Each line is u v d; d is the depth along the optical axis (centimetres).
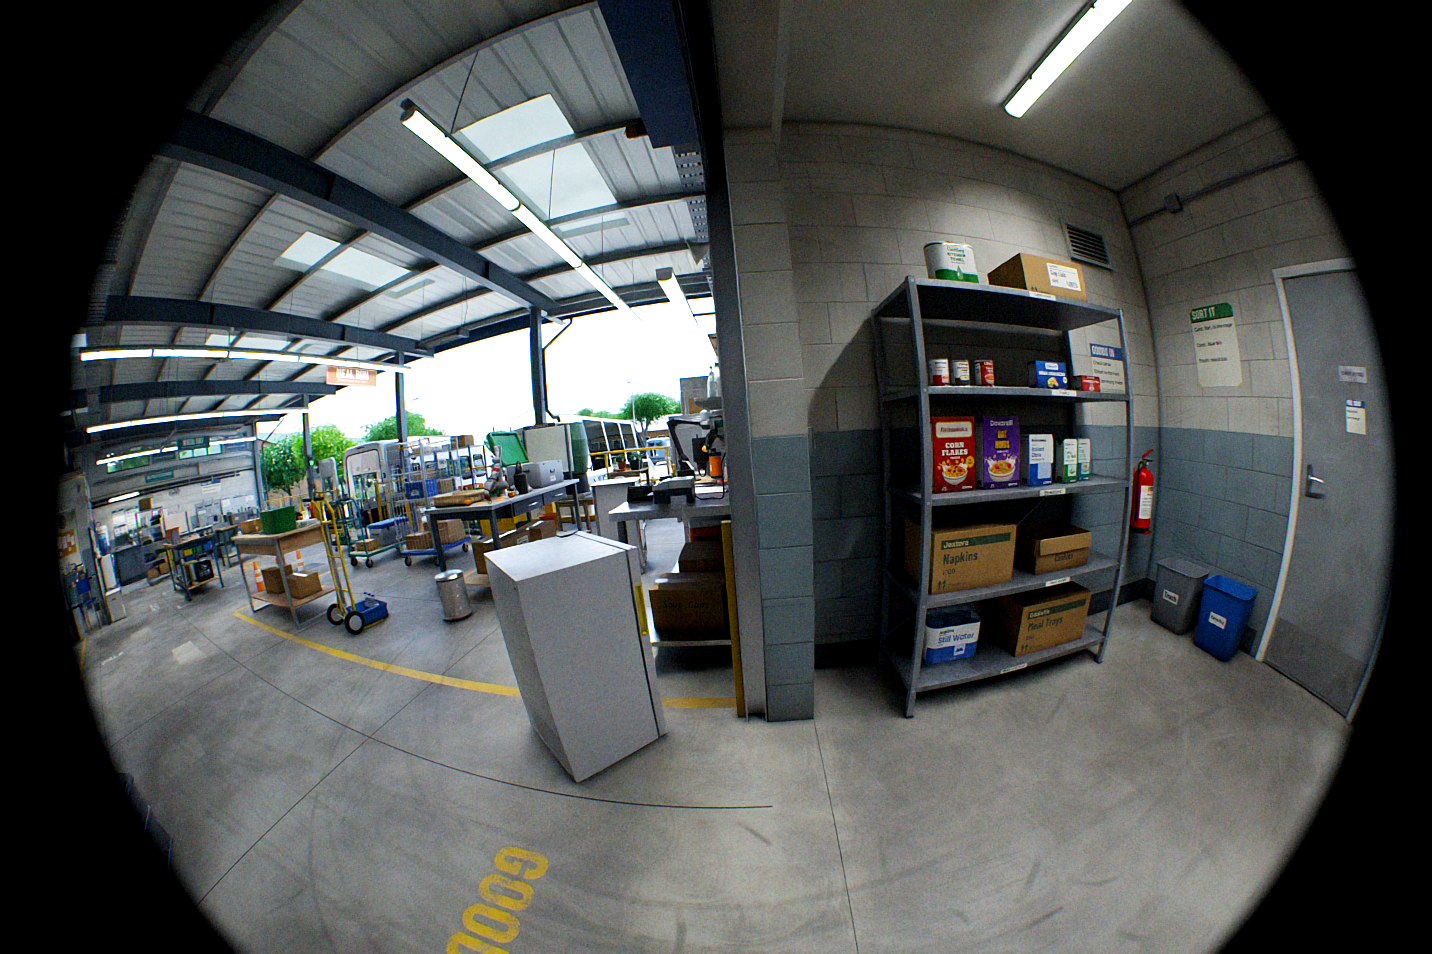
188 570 239.6
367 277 387.9
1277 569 63.4
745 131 119.2
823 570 186.3
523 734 147.9
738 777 126.0
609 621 132.1
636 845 95.2
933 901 61.9
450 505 299.2
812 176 156.3
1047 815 74.9
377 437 1327.3
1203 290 96.6
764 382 135.7
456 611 265.1
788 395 136.0
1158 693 98.3
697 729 155.6
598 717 128.4
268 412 462.9
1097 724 102.3
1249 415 83.3
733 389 143.3
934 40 77.6
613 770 130.4
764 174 122.6
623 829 101.6
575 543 150.2
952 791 100.6
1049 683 139.2
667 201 381.4
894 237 159.3
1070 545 137.2
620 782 124.1
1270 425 68.0
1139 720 91.4
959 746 121.0
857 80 114.3
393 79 107.8
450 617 262.5
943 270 128.7
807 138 152.2
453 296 540.2
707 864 88.1
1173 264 113.7
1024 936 38.5
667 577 227.2
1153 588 168.8
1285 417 55.7
